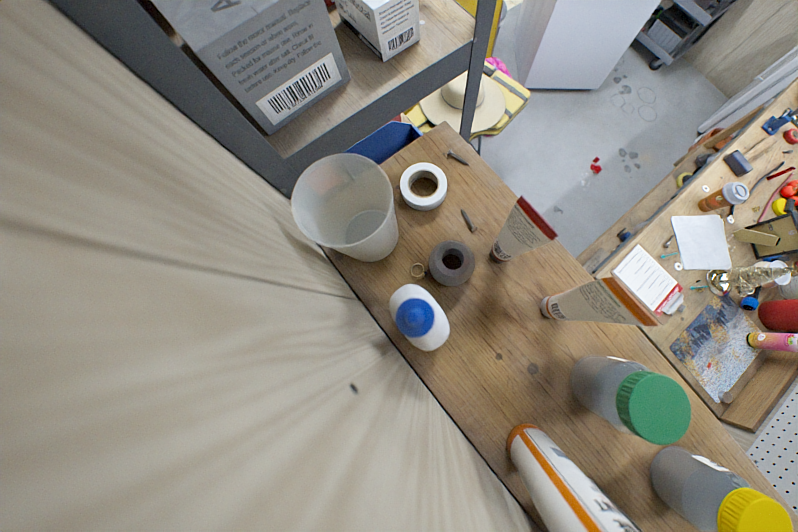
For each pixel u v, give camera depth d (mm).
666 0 2009
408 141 820
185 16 232
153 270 82
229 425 70
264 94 296
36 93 82
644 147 1974
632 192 1895
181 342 74
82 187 77
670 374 326
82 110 100
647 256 856
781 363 754
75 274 59
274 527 61
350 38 377
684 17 1835
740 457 307
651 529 290
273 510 63
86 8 138
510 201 367
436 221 359
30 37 96
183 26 230
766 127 969
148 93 179
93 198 79
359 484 98
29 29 99
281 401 94
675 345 802
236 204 190
